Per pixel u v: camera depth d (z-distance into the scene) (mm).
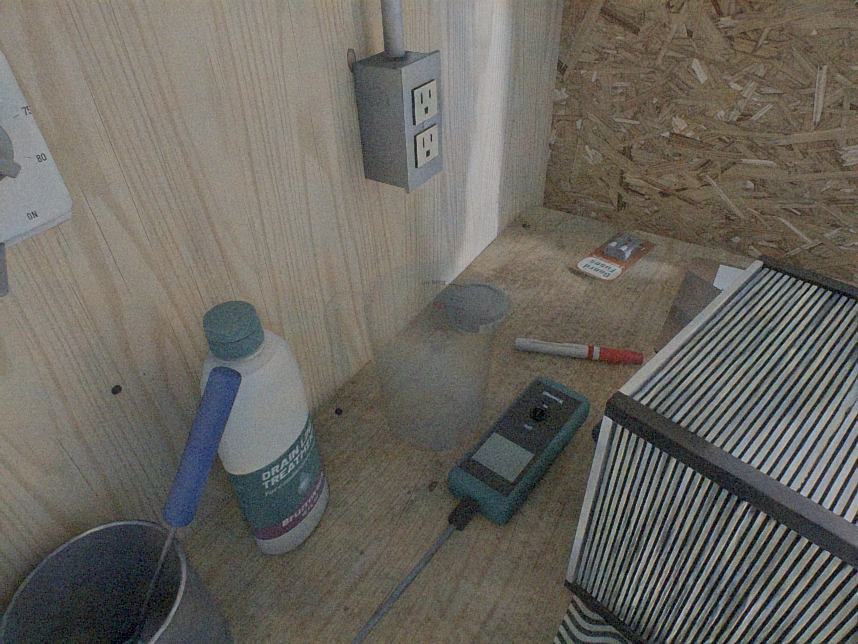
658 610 362
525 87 765
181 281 395
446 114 618
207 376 352
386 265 613
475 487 472
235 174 405
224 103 378
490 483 473
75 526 385
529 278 758
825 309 363
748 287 384
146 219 357
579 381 604
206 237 401
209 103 369
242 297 448
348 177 512
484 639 406
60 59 289
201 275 408
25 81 279
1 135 242
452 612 422
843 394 306
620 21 756
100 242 337
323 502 479
